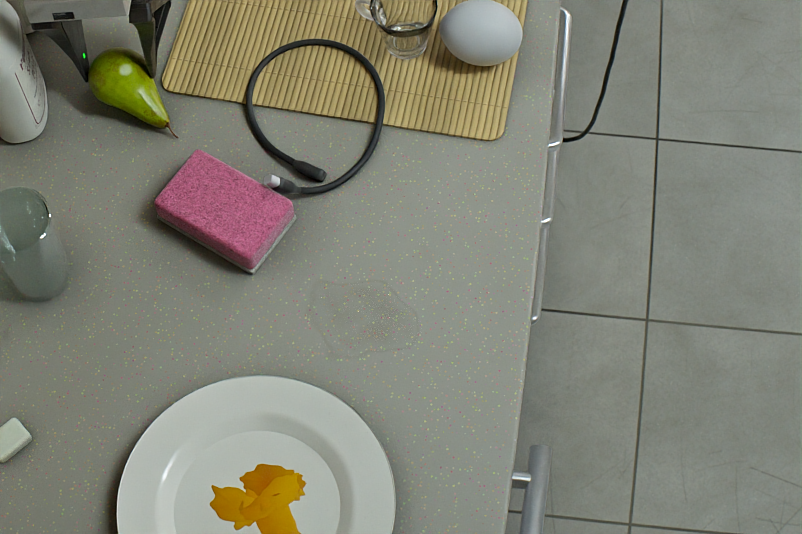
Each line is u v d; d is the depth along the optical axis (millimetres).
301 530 1170
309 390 1225
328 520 1171
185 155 1401
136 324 1308
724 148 2315
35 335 1319
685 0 2491
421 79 1400
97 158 1415
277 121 1405
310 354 1264
